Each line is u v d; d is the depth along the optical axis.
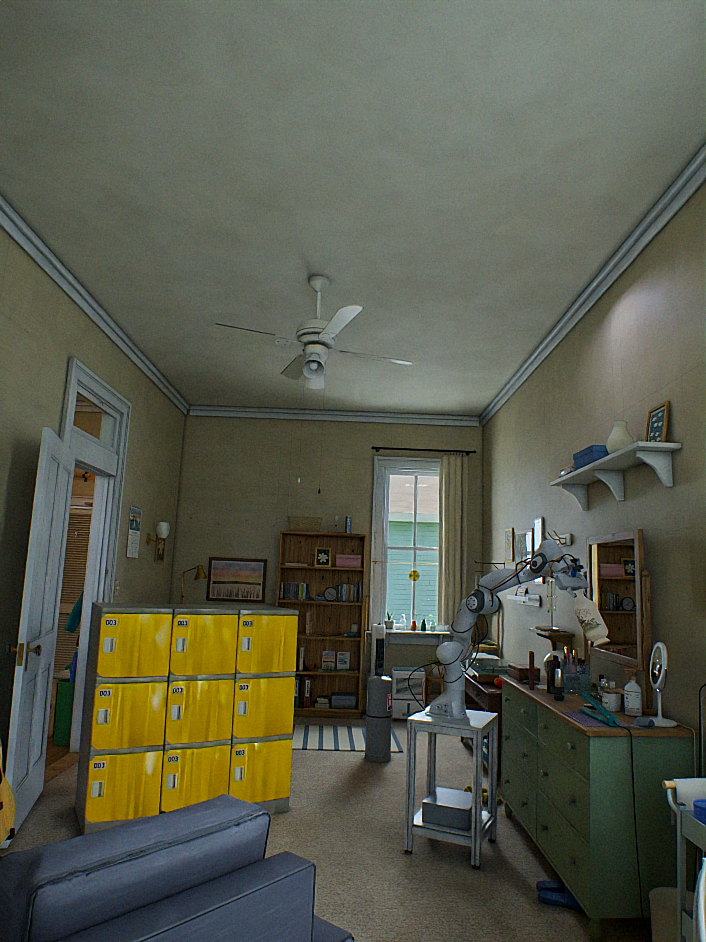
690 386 2.606
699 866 2.289
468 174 2.729
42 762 3.557
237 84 2.254
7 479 3.254
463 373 5.398
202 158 2.683
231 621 3.526
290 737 3.608
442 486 6.580
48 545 3.376
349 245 3.373
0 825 2.630
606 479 3.232
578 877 2.390
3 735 3.270
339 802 3.718
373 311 4.210
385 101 2.316
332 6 1.914
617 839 2.304
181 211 3.096
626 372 3.243
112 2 1.910
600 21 1.916
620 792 2.333
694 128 2.360
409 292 3.907
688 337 2.632
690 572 2.550
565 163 2.619
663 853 2.296
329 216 3.103
